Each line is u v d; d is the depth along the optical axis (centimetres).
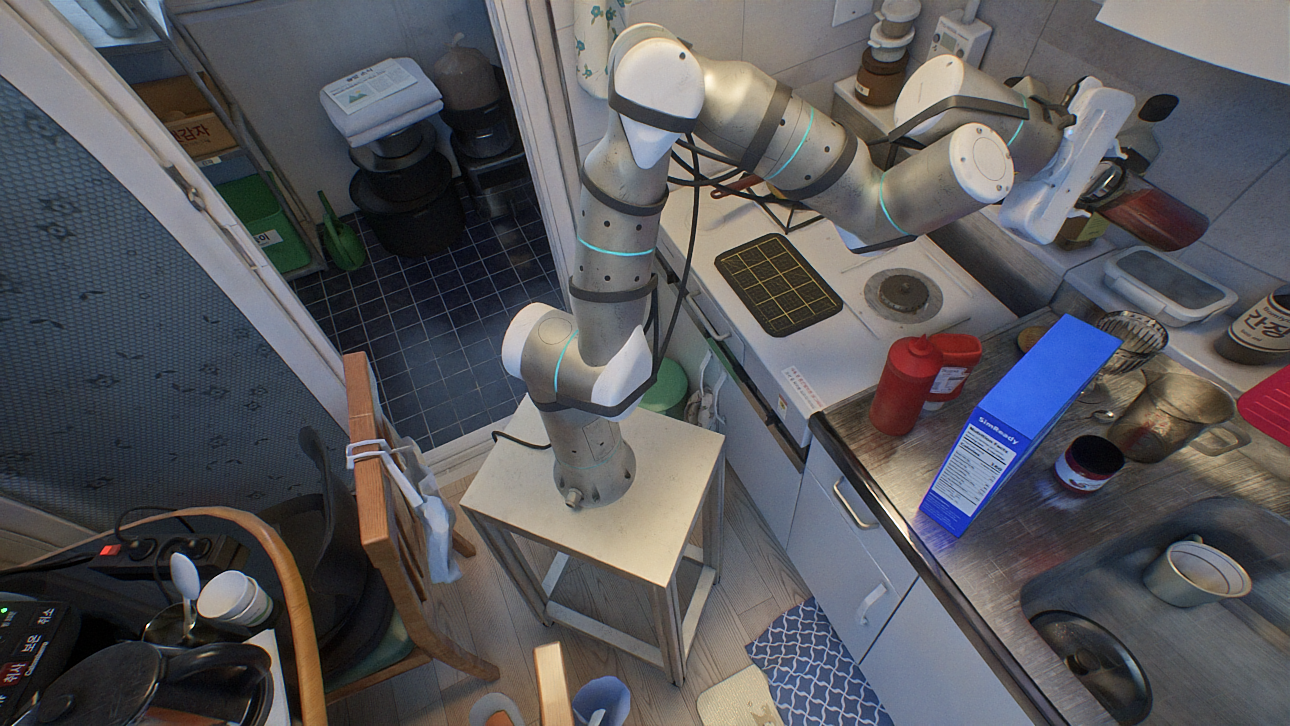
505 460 134.2
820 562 158.5
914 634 126.7
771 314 143.0
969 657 111.1
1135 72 117.0
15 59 107.1
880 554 126.0
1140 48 115.4
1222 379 112.6
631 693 179.5
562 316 99.6
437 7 257.3
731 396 169.9
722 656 182.8
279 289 151.4
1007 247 138.9
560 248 171.7
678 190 168.8
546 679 95.0
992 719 113.2
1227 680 116.3
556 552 203.0
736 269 151.3
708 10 139.2
